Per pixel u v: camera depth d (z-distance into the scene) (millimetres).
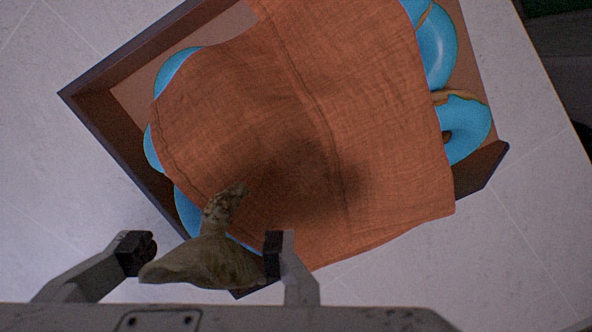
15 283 437
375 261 427
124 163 234
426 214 249
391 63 180
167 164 165
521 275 440
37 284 438
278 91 187
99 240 408
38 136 348
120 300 453
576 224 405
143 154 261
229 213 143
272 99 180
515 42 311
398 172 200
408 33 175
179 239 408
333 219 241
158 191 254
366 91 178
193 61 213
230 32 244
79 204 385
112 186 375
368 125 179
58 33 304
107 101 251
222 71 192
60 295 103
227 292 448
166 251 416
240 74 189
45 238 406
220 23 241
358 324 82
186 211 224
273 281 284
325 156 180
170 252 118
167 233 404
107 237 406
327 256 270
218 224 140
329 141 176
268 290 447
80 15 298
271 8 225
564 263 432
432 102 193
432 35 215
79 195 379
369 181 211
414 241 413
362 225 255
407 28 174
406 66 180
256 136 171
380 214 245
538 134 352
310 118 176
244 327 82
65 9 295
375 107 179
